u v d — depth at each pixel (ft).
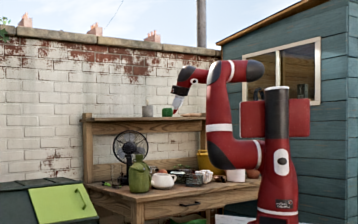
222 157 4.415
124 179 6.285
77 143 6.840
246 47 7.781
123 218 7.393
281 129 4.029
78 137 6.853
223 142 4.427
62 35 6.512
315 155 6.519
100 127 6.836
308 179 6.648
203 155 7.160
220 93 4.496
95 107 7.008
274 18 7.066
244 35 7.818
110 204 5.917
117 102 7.249
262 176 4.269
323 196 6.457
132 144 6.185
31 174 6.423
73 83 6.781
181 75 5.909
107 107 7.138
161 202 5.389
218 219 4.730
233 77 4.556
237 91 8.034
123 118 6.434
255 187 6.445
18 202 4.157
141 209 5.195
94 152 7.028
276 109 4.045
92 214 4.291
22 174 6.348
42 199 4.253
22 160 6.347
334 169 6.229
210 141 4.557
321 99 6.385
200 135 8.135
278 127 4.040
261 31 7.434
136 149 6.426
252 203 7.786
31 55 6.369
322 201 6.432
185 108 8.109
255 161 4.289
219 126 4.469
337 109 6.147
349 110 6.060
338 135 6.150
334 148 6.216
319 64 6.378
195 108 8.257
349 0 5.987
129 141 6.409
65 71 6.700
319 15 6.360
